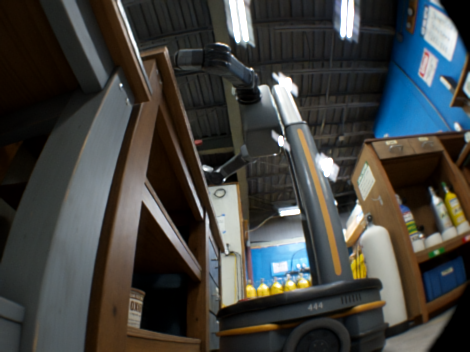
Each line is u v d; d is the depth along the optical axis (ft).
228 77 3.397
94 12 1.237
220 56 2.883
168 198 4.302
